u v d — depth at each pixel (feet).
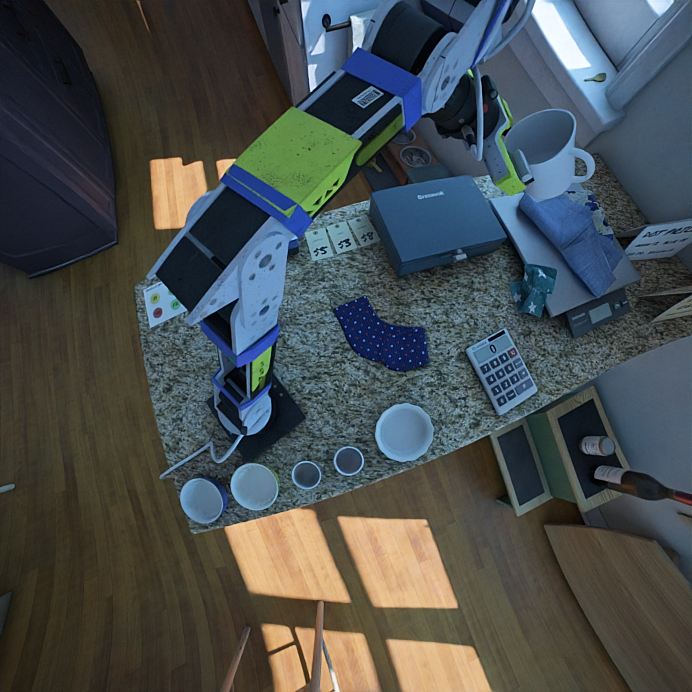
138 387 5.056
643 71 2.280
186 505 1.821
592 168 1.112
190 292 0.710
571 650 4.090
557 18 2.708
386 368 2.147
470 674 4.005
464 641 4.089
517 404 2.041
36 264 5.395
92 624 4.177
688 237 2.211
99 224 5.159
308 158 0.690
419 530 4.531
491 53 0.864
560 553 4.178
